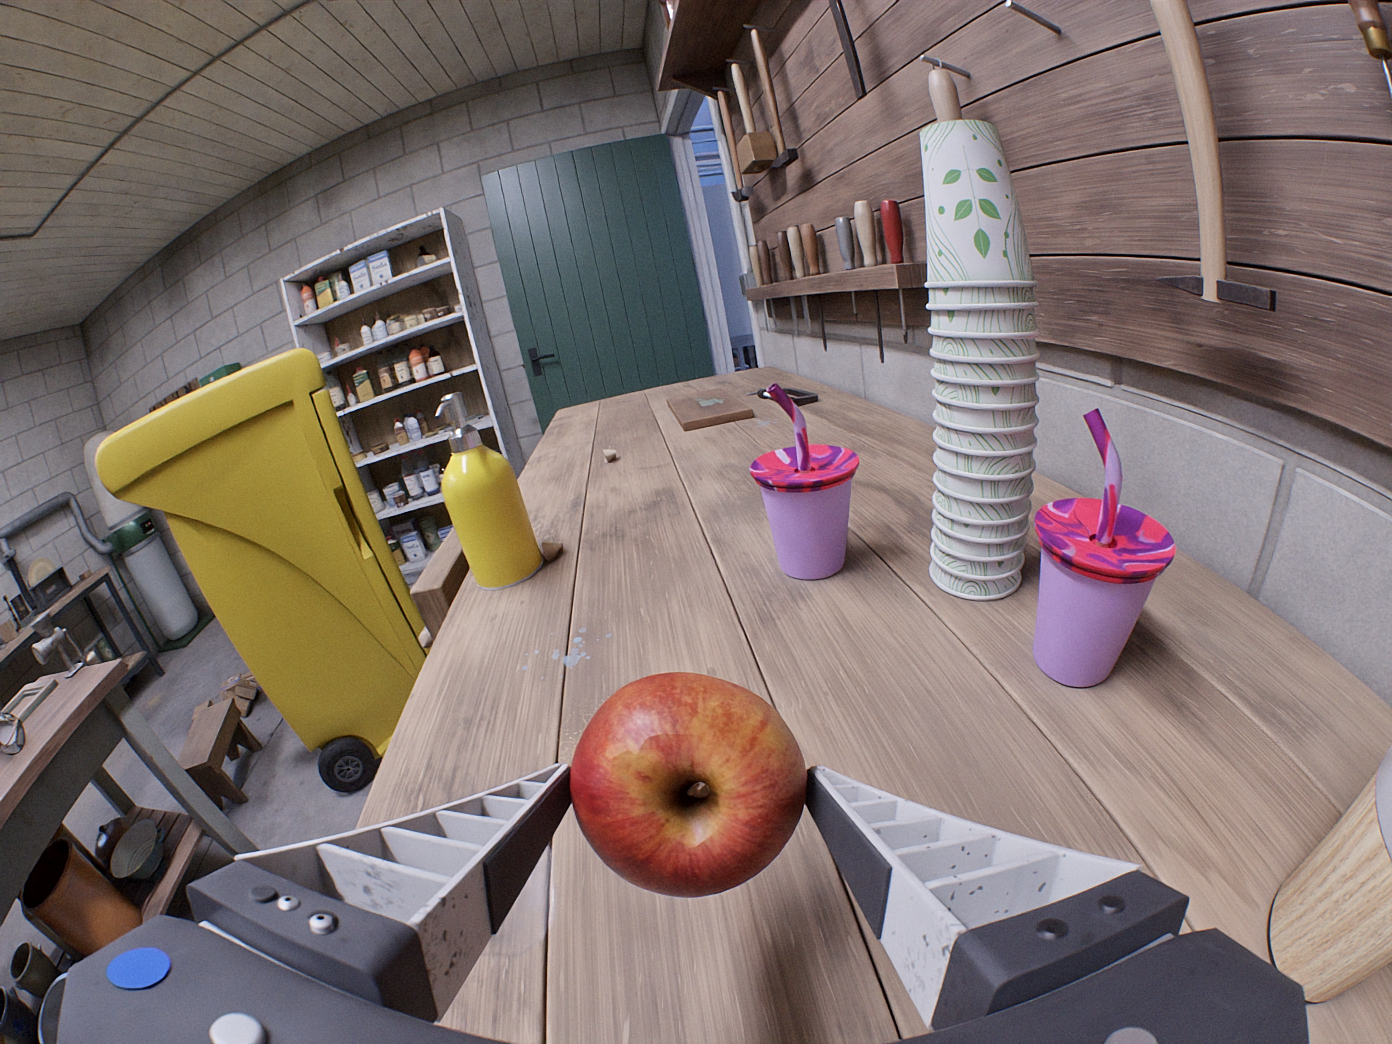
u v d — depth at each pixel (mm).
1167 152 176
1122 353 311
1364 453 101
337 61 1182
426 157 2003
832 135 664
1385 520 87
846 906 170
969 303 250
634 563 499
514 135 2029
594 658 371
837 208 755
